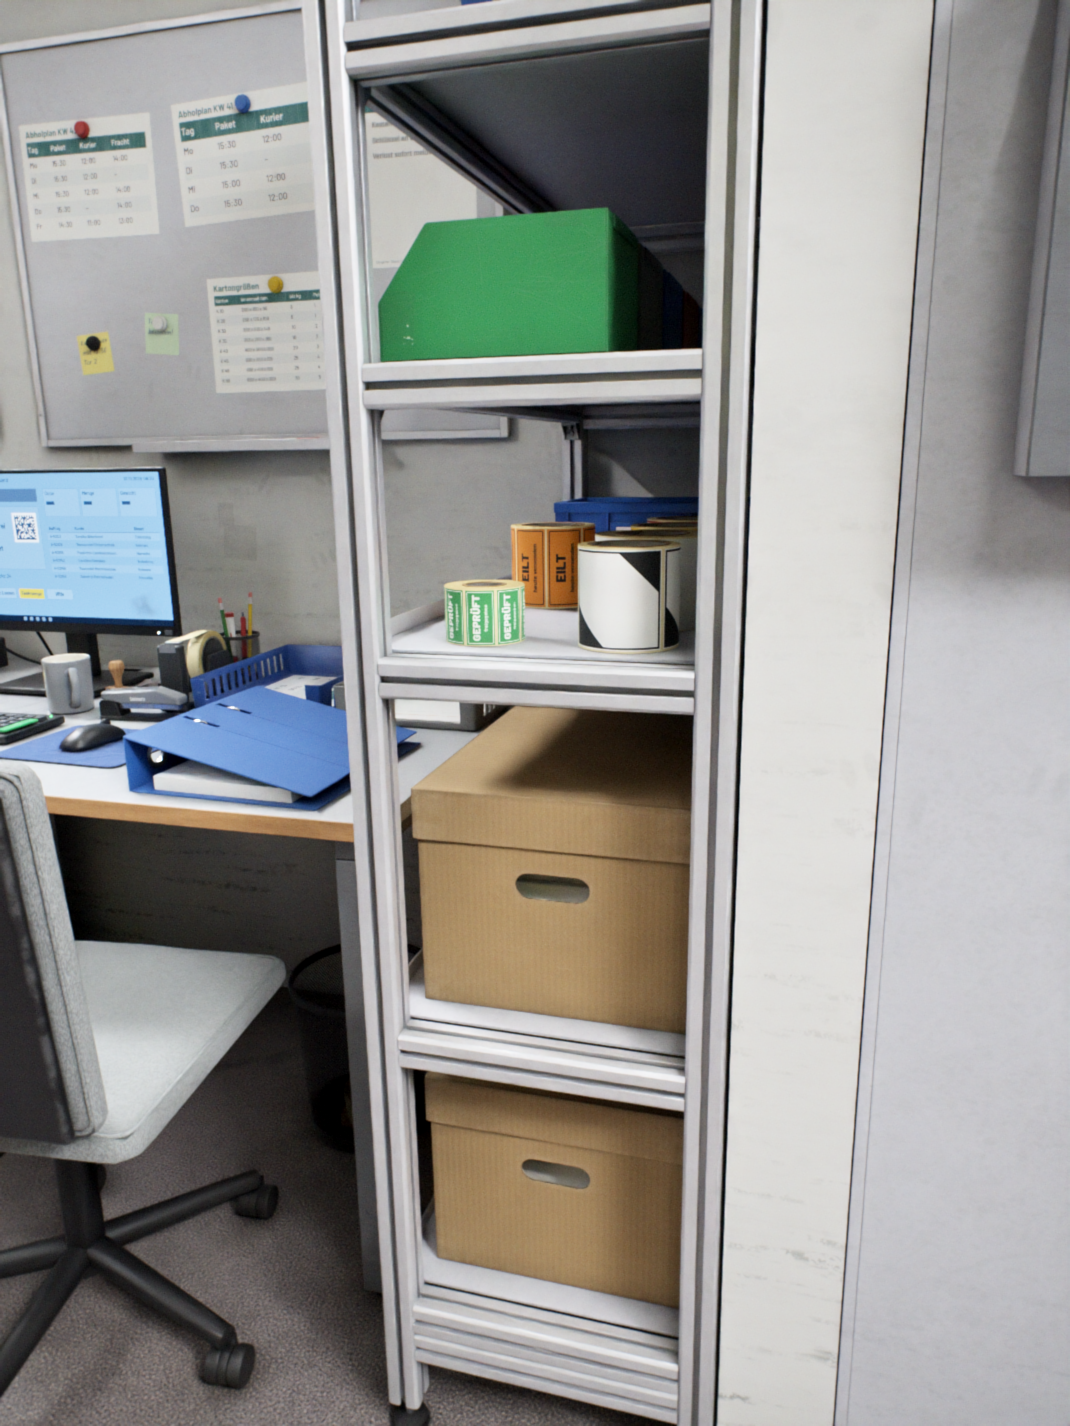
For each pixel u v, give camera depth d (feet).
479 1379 4.363
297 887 7.395
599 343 3.077
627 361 2.877
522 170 4.393
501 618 3.435
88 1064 3.482
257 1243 5.141
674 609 3.320
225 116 6.137
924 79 2.521
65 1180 4.510
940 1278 3.290
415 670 3.290
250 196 6.213
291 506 6.684
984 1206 3.189
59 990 3.372
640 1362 3.704
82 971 4.770
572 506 5.191
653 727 4.426
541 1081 3.532
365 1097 4.516
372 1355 4.488
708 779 3.105
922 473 2.736
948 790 2.916
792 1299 3.462
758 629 2.955
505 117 3.705
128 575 6.321
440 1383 4.347
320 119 2.953
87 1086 3.496
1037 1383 3.284
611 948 3.605
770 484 2.850
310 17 2.892
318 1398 4.286
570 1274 3.997
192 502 6.879
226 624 6.519
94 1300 4.806
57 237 6.635
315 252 6.185
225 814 4.221
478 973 3.786
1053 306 2.351
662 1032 3.629
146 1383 4.369
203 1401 4.281
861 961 3.109
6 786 3.134
